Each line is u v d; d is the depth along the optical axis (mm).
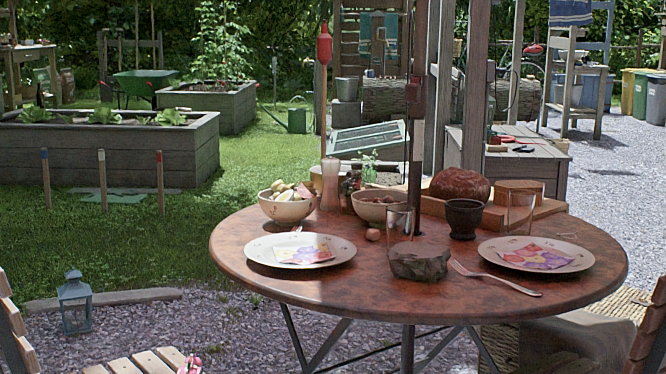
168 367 1625
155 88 8126
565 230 1823
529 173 3742
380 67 8159
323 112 3349
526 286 1437
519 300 1365
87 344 2774
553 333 1956
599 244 1713
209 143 5590
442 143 4860
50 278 3428
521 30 6269
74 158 5165
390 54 8437
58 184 5217
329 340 1612
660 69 9690
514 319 1314
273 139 7360
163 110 5516
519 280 1470
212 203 4750
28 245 3889
